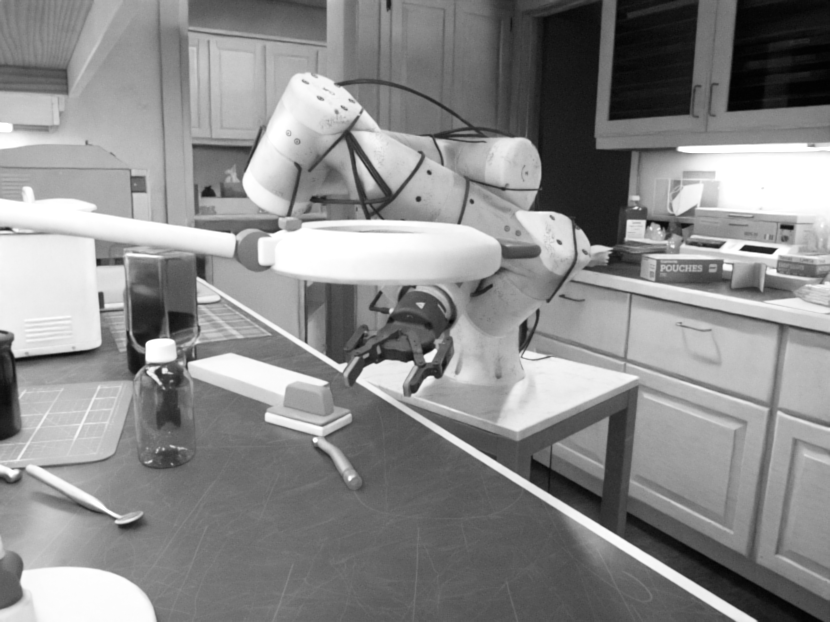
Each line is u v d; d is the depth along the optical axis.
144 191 2.341
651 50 2.459
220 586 0.509
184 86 2.806
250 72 4.545
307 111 0.819
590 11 3.787
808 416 1.706
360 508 0.636
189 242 0.406
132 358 1.023
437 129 3.360
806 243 2.207
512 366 1.185
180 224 2.832
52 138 2.548
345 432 0.824
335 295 3.701
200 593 0.499
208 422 0.846
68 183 2.215
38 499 0.634
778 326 1.755
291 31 4.960
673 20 2.518
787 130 2.010
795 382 1.723
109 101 2.626
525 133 3.583
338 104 0.838
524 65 3.502
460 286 0.950
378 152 0.853
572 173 3.737
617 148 2.618
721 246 2.388
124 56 2.623
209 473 0.702
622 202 3.975
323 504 0.642
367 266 0.387
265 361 1.129
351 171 0.864
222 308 1.557
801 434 1.718
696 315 1.974
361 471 0.716
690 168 2.659
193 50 4.336
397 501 0.651
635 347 2.189
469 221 0.895
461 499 0.658
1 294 1.055
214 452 0.755
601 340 2.320
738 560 2.005
